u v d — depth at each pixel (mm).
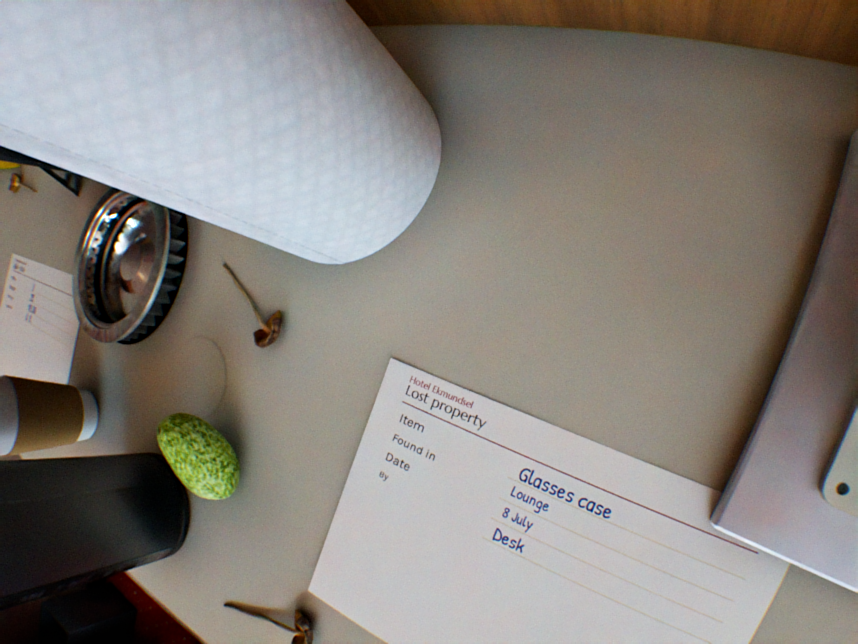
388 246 264
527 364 226
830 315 165
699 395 194
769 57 192
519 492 220
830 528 155
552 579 209
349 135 187
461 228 248
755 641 169
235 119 146
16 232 481
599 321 215
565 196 228
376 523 248
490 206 243
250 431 290
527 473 220
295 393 279
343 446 262
